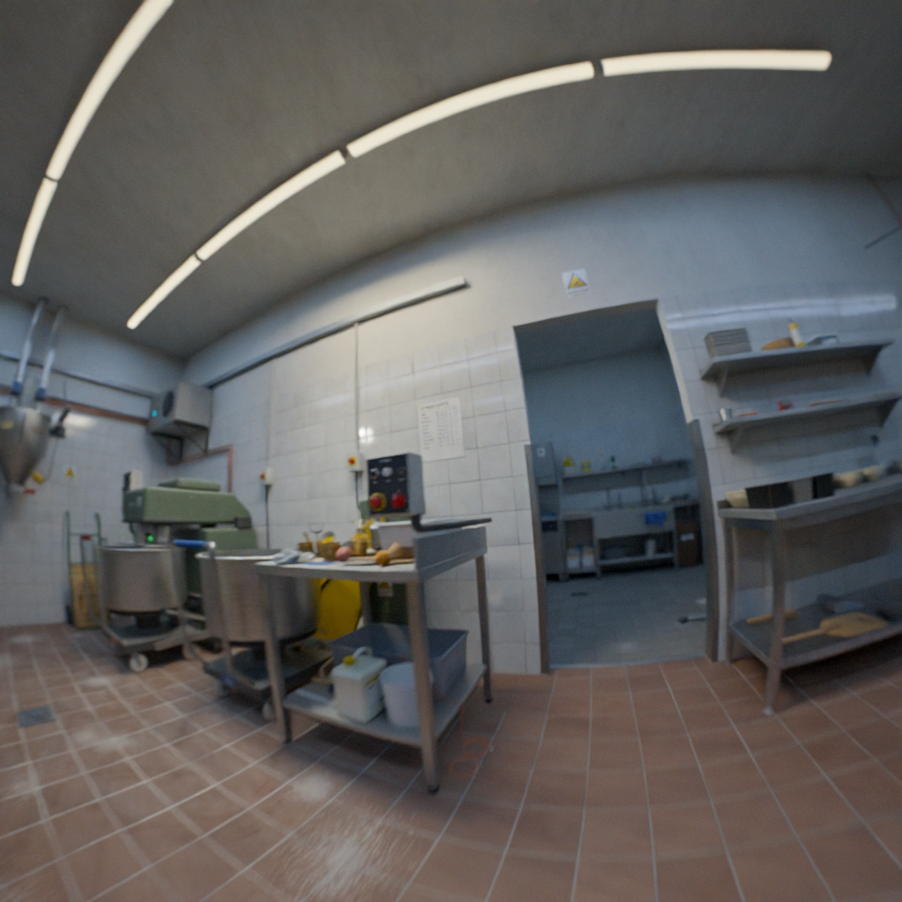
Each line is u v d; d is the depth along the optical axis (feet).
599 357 16.717
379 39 3.219
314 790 2.877
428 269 8.189
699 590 8.996
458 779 3.150
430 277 8.125
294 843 1.984
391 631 5.788
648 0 2.024
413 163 6.099
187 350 12.383
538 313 6.880
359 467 7.909
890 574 3.078
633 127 4.766
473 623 6.559
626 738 3.368
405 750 3.819
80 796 1.552
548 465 14.971
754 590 4.502
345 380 8.718
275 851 1.825
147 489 6.357
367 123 4.972
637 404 15.795
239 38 2.611
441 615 6.851
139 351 10.902
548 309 6.801
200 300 9.548
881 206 3.146
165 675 5.359
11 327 5.877
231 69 3.135
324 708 3.855
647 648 6.024
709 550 5.039
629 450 15.717
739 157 4.649
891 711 1.364
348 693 3.660
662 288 5.843
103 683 4.253
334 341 9.106
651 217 6.023
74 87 2.030
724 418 4.908
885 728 1.249
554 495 16.867
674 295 5.730
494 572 6.551
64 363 7.943
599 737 3.550
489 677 5.113
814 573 3.984
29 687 3.012
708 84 3.198
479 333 7.371
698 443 5.316
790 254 4.575
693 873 1.112
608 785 2.587
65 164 3.294
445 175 6.486
